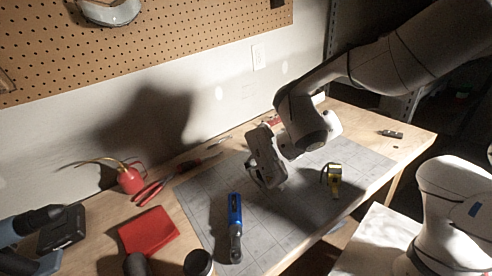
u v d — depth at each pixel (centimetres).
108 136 81.5
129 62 73.0
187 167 87.8
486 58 166.4
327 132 54.0
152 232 66.5
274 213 66.8
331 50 120.4
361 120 99.2
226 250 59.7
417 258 56.4
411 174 166.1
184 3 74.5
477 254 47.6
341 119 102.1
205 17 80.1
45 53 61.3
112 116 79.4
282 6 95.8
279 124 106.3
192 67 87.8
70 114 72.2
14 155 69.2
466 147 193.7
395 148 81.8
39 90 63.9
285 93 56.1
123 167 78.1
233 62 97.0
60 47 62.4
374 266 68.2
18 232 47.4
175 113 92.3
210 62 91.1
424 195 51.7
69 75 66.0
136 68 74.9
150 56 75.7
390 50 37.2
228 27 86.5
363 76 41.5
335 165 70.4
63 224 69.4
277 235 61.0
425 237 53.3
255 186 76.7
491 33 31.0
